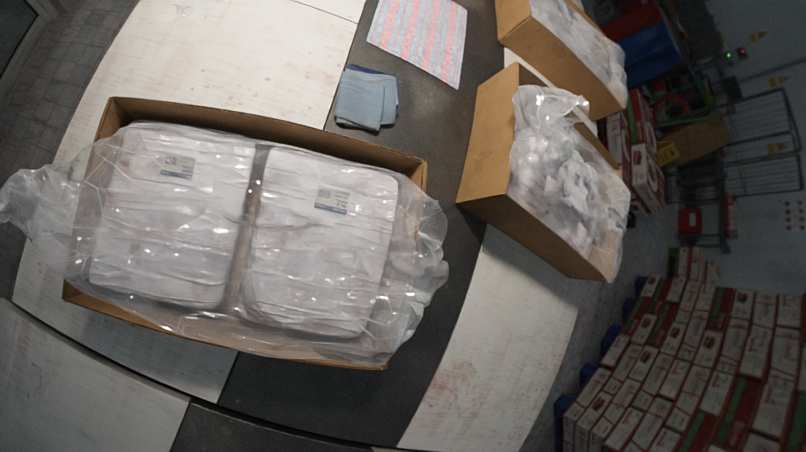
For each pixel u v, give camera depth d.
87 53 1.502
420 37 0.623
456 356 0.591
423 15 0.627
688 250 1.124
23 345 0.591
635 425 0.617
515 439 0.574
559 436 1.326
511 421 0.578
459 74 0.619
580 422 1.035
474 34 0.630
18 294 0.597
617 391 0.925
